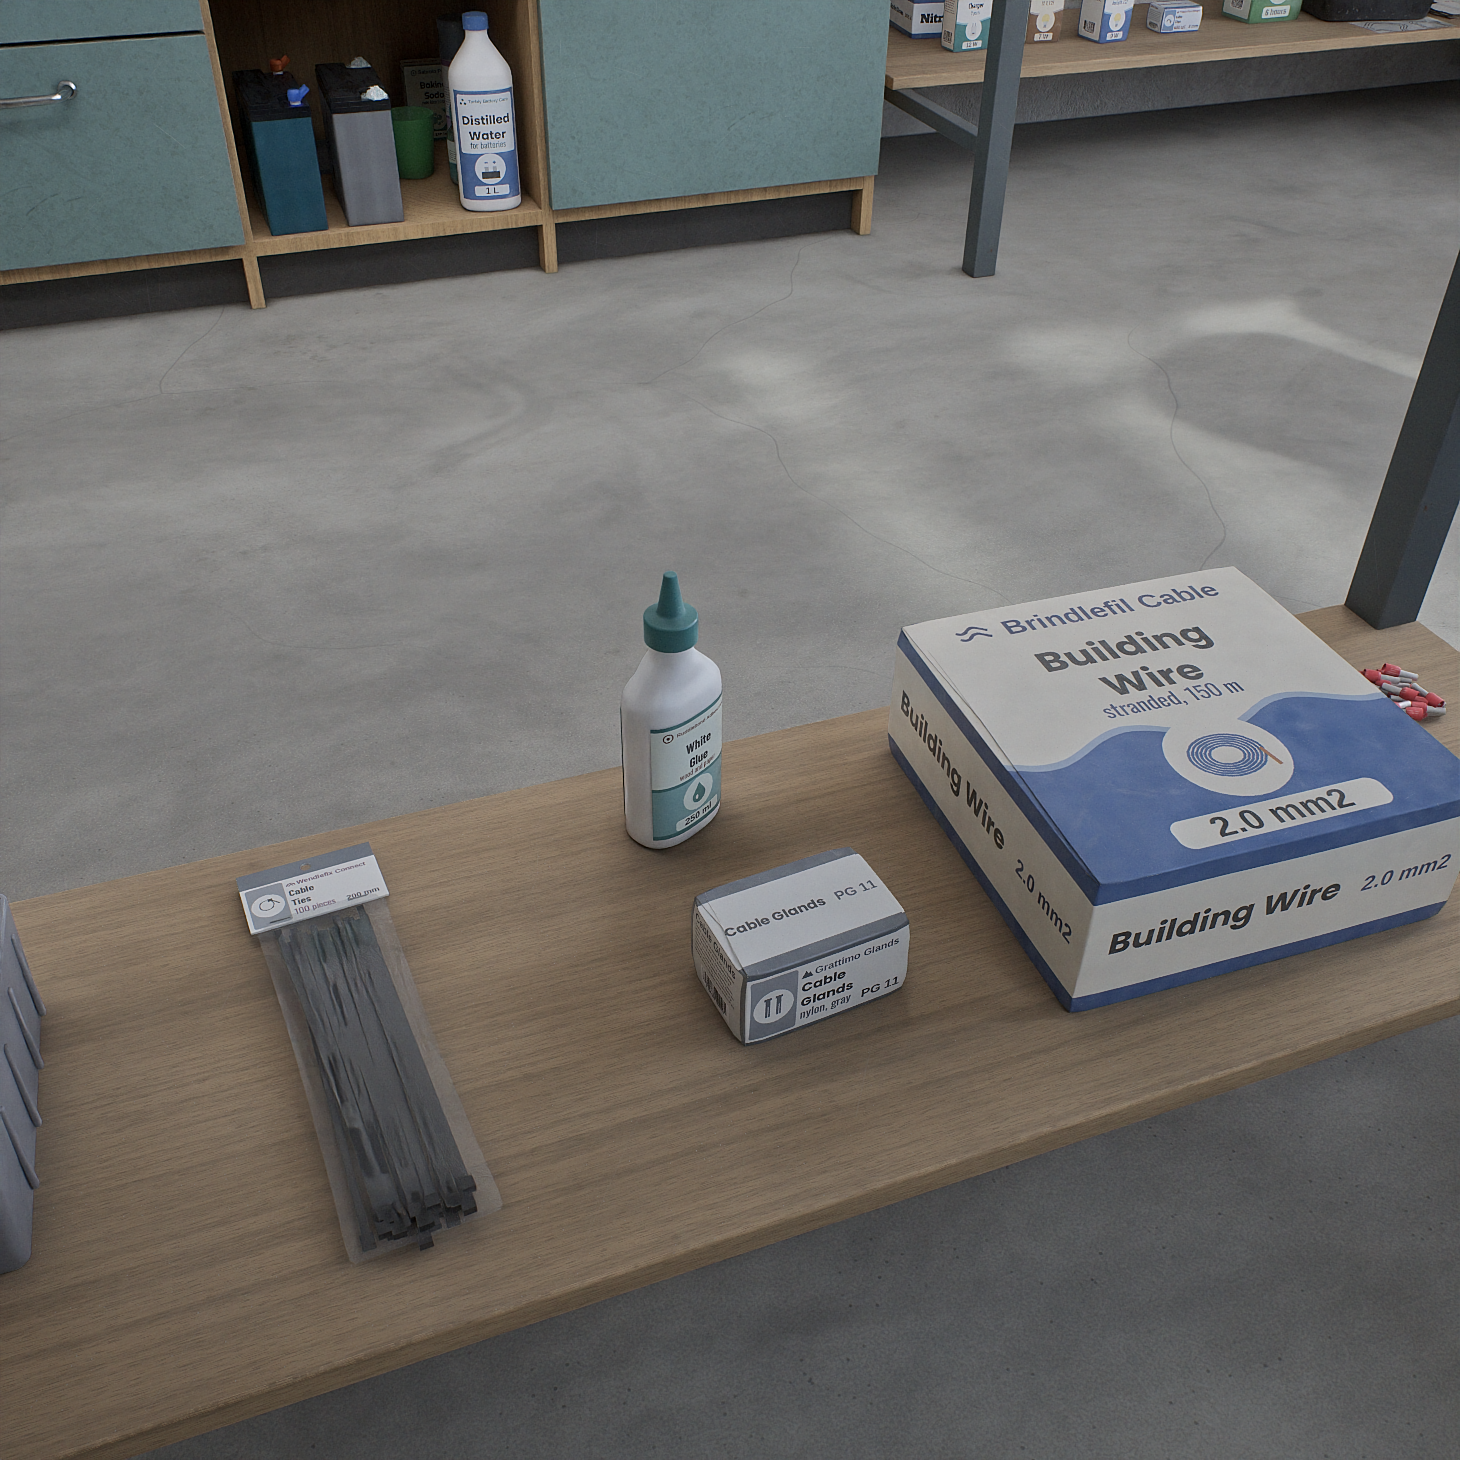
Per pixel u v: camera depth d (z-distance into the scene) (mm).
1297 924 758
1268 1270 854
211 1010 738
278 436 1678
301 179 1909
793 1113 693
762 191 2134
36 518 1524
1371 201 2389
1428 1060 979
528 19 1886
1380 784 748
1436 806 736
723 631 1374
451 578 1442
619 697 1290
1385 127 2728
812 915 725
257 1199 652
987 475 1625
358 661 1328
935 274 2106
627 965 766
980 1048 725
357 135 1904
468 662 1329
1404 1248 867
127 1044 720
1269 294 2062
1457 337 907
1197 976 758
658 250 2163
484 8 2102
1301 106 2835
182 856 1121
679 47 1953
